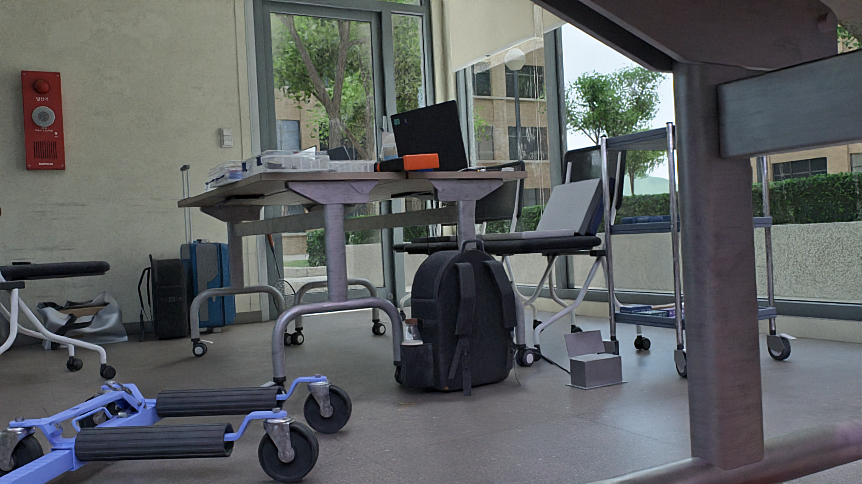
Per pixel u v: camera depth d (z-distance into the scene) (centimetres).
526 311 478.4
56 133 438.4
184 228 477.4
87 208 451.3
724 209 60.4
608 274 276.4
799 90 53.8
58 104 439.5
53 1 444.7
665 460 160.6
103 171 455.8
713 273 59.8
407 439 188.0
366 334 403.1
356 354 333.7
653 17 56.6
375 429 199.6
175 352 370.8
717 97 60.3
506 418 204.2
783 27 63.6
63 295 444.4
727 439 60.1
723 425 60.0
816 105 52.7
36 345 430.7
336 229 246.4
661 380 243.8
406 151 294.4
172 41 476.0
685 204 60.7
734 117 58.7
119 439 159.2
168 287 424.6
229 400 197.2
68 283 445.8
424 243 375.2
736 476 60.2
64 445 161.5
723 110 59.6
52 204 442.5
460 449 176.8
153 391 270.3
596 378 239.0
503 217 393.1
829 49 66.4
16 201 433.9
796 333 320.2
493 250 314.8
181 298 427.2
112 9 459.8
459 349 237.6
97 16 455.8
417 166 248.3
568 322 410.0
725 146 59.6
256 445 189.7
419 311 245.0
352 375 281.9
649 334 348.7
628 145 271.0
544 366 280.0
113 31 459.8
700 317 60.1
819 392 215.7
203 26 485.2
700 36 58.9
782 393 216.8
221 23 490.6
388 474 160.8
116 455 159.5
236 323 490.9
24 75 431.6
